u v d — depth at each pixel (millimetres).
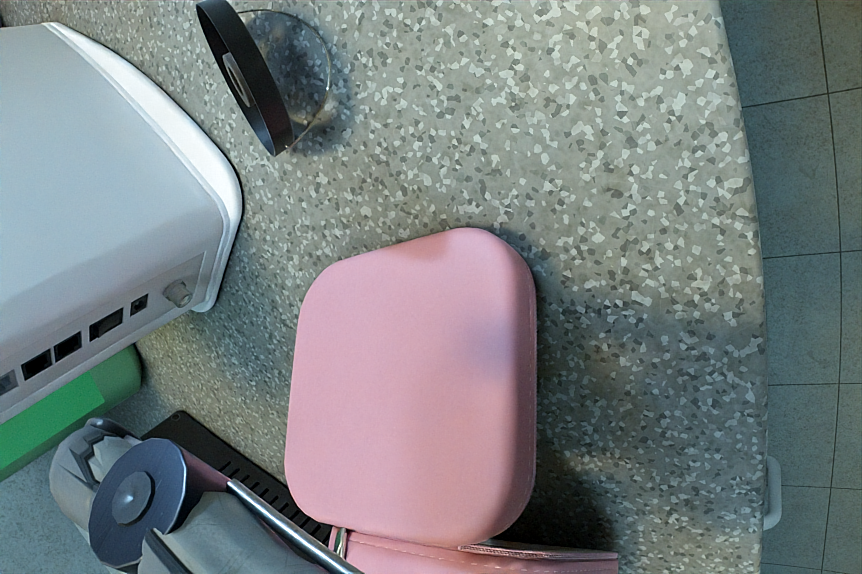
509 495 133
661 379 166
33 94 209
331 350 189
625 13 124
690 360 158
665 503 186
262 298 259
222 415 343
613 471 193
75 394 327
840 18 672
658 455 179
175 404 381
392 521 151
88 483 60
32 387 184
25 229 171
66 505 62
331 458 175
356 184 197
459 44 153
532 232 169
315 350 195
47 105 209
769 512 589
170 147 233
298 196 216
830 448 969
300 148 204
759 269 135
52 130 202
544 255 170
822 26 689
